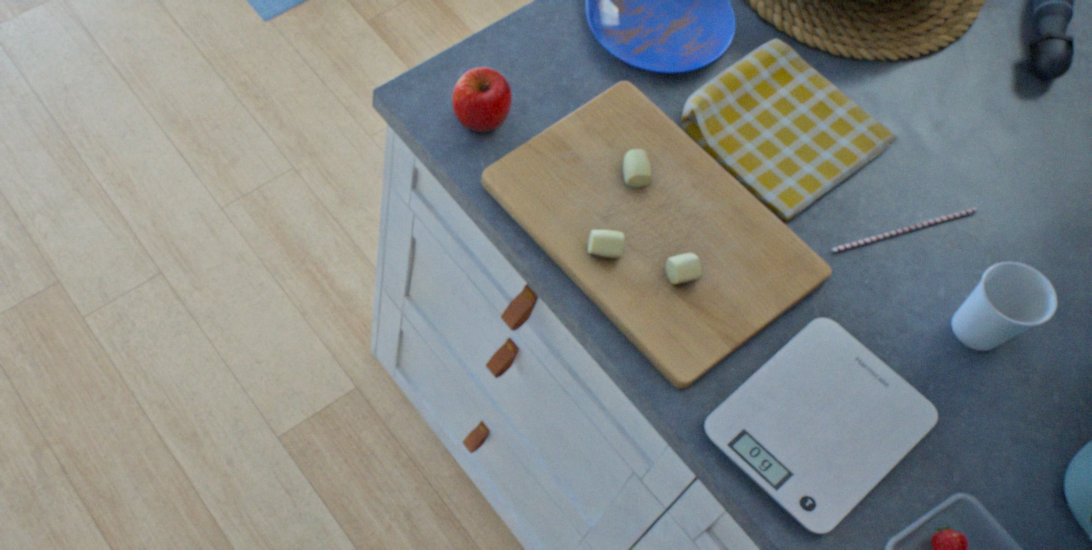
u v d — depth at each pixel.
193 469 2.186
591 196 1.366
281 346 2.309
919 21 1.513
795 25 1.509
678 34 1.504
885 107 1.455
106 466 2.189
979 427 1.249
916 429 1.228
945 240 1.361
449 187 1.423
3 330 2.327
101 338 2.318
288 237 2.430
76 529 2.131
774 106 1.446
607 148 1.399
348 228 2.441
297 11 2.728
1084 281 1.335
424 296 1.792
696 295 1.302
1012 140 1.430
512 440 1.766
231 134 2.558
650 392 1.269
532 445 1.726
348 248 2.417
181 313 2.345
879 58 1.483
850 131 1.426
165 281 2.380
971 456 1.233
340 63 2.653
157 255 2.410
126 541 2.120
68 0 2.746
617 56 1.469
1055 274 1.339
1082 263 1.346
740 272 1.316
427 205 1.566
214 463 2.192
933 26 1.506
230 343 2.312
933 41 1.492
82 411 2.243
